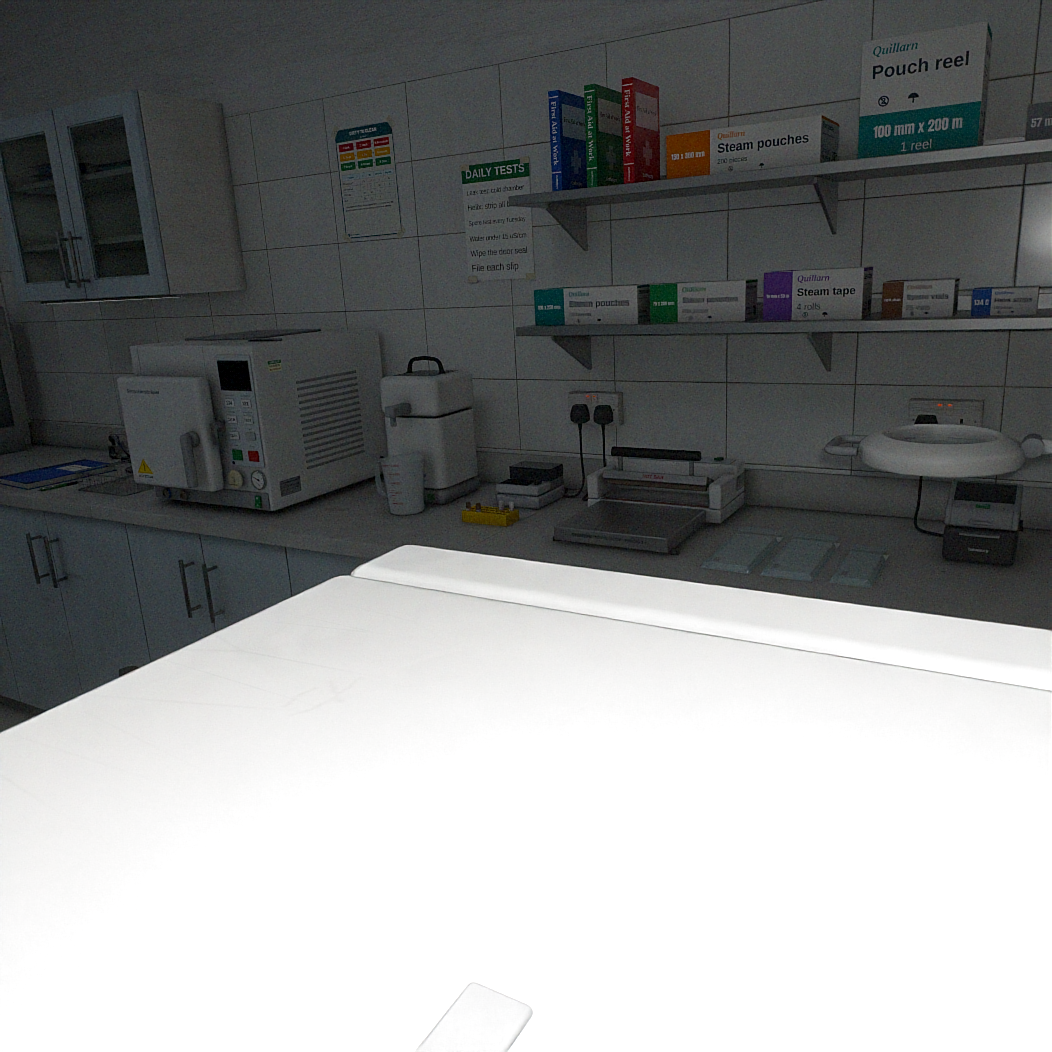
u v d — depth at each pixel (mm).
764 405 2116
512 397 2470
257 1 2554
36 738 152
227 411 2294
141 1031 90
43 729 155
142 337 3203
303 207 2669
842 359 1998
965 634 171
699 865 110
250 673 172
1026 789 122
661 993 91
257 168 2720
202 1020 91
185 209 2643
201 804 130
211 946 102
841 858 110
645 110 1940
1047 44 1663
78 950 102
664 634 179
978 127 1596
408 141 2423
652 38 2024
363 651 180
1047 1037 84
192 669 176
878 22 1791
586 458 2388
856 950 96
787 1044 85
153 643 2628
